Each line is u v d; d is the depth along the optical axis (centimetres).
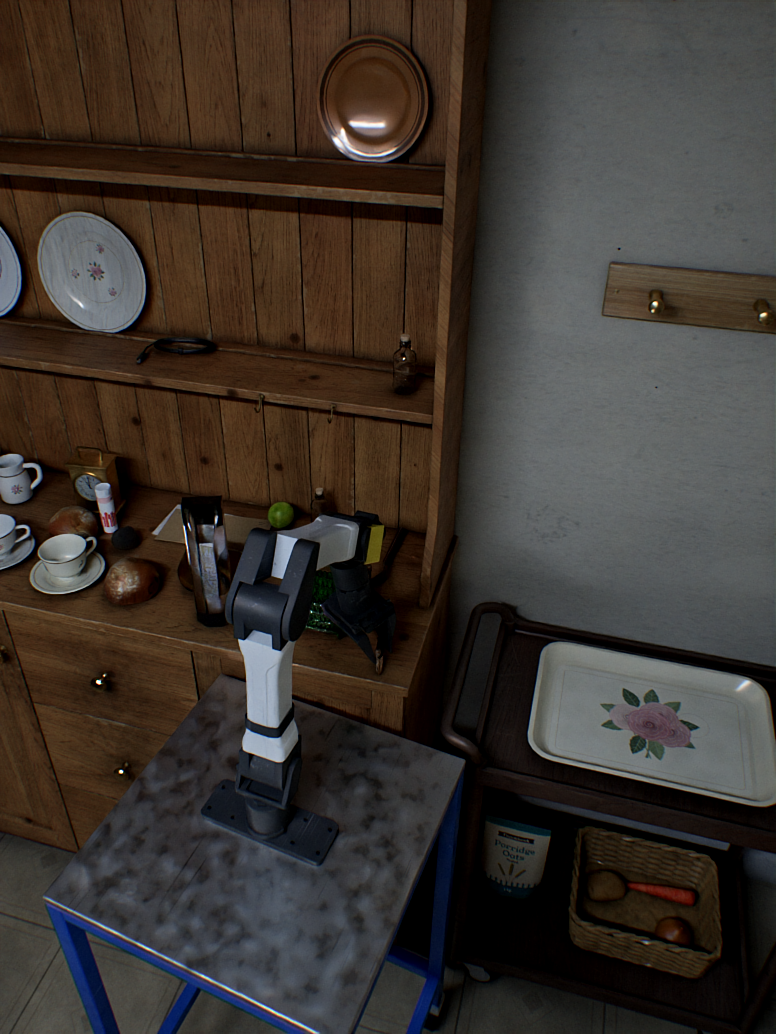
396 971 188.6
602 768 143.6
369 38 125.7
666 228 133.3
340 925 111.9
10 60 144.8
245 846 121.5
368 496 173.7
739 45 117.8
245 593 105.2
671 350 143.5
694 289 135.5
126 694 164.6
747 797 141.9
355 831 123.5
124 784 182.5
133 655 157.4
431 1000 164.2
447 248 122.4
